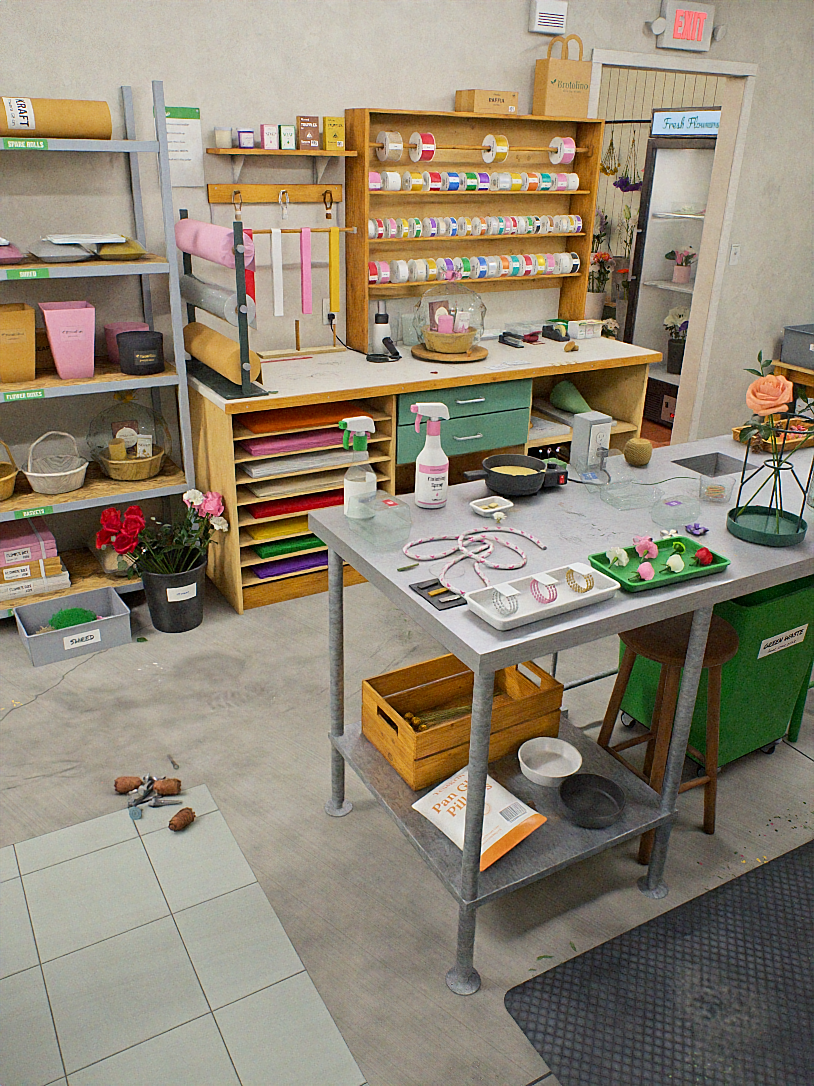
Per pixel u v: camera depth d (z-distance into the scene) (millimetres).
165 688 3035
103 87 3199
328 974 2001
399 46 3675
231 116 3451
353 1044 1847
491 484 2260
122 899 2187
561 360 3871
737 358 5406
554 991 1963
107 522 3155
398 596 1803
